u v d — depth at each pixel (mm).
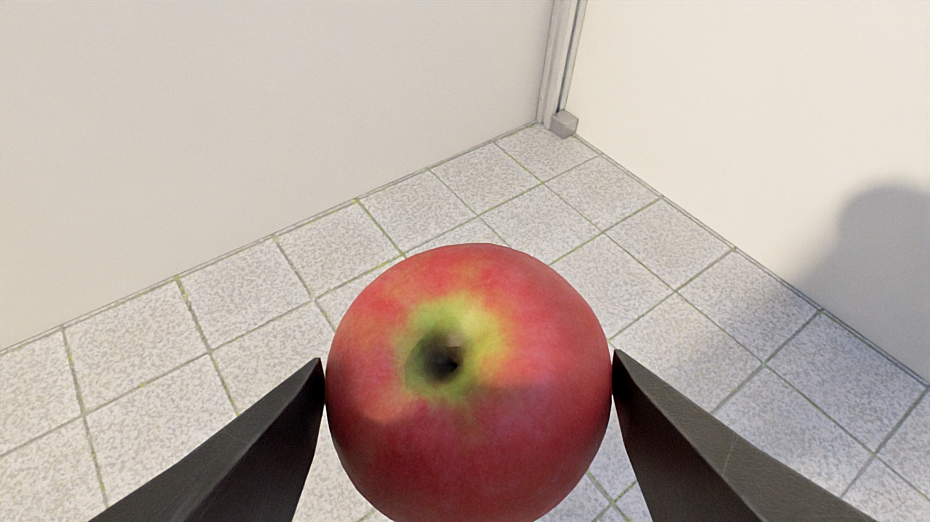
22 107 368
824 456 437
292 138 522
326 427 440
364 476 96
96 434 430
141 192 462
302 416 102
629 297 543
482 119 682
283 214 579
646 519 399
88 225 452
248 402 453
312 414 108
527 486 91
